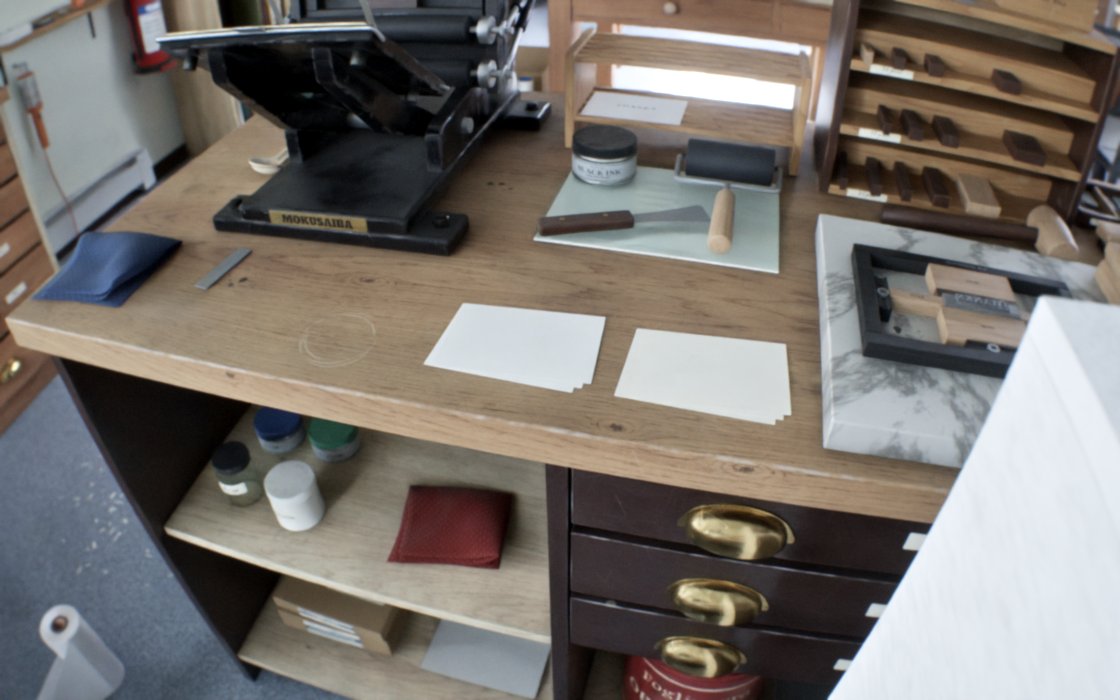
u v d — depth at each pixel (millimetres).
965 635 291
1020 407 272
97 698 1170
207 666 1274
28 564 1418
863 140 893
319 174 818
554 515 675
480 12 794
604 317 666
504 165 912
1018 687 233
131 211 858
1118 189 876
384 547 965
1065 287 632
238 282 721
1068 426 231
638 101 965
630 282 711
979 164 857
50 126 2289
